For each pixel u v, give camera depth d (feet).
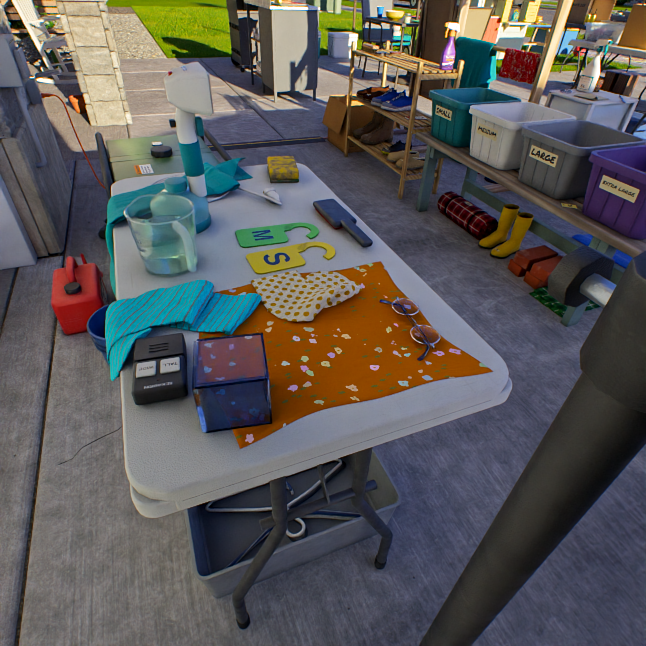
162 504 1.444
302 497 3.866
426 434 4.581
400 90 18.475
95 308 5.482
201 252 2.610
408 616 3.270
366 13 20.784
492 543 0.842
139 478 1.446
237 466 1.493
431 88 12.029
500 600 0.914
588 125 6.433
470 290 6.739
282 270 2.484
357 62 24.015
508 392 1.899
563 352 5.679
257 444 1.565
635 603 3.393
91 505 3.854
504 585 0.864
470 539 3.736
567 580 3.507
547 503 0.678
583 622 3.279
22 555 3.531
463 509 3.946
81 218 8.179
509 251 7.487
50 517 3.758
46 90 16.201
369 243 2.657
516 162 6.791
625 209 5.064
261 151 11.585
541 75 8.504
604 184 5.194
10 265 6.736
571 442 0.602
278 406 1.702
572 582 3.496
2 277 6.570
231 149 11.603
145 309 2.134
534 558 0.779
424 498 4.016
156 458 1.507
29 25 15.794
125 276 2.380
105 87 12.309
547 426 4.720
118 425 4.533
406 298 2.306
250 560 3.016
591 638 3.201
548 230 7.171
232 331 2.004
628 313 0.474
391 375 1.856
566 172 5.678
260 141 12.179
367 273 2.486
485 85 10.077
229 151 11.493
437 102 7.715
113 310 2.119
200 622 3.193
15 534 3.636
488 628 3.227
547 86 20.385
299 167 3.809
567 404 0.610
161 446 1.545
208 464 1.495
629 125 12.887
